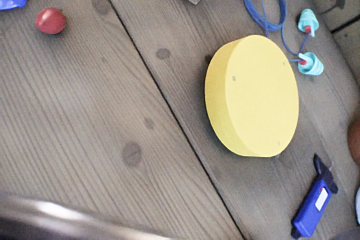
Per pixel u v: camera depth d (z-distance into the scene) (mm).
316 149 362
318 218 310
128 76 260
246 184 292
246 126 258
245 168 296
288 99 303
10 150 196
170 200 248
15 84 210
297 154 341
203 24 322
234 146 269
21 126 205
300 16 432
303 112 368
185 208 252
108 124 239
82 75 239
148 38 281
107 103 244
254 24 366
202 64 305
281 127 291
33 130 209
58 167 211
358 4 417
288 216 309
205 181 269
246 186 291
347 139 408
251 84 266
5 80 207
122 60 261
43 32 220
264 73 280
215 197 270
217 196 271
